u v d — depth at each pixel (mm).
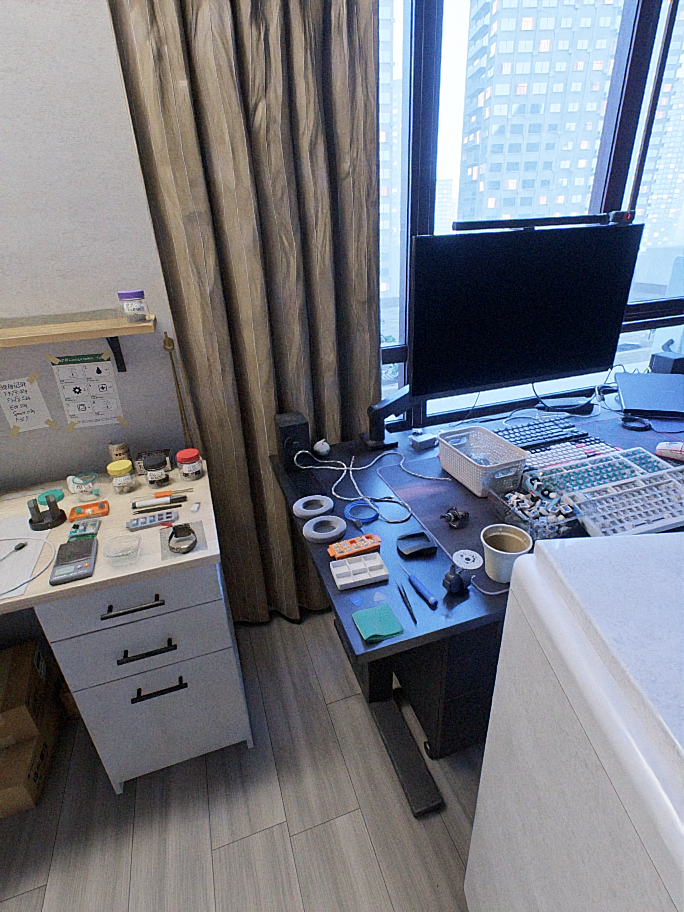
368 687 1401
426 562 965
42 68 1024
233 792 1260
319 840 1154
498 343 1294
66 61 1031
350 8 1094
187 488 1286
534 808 604
